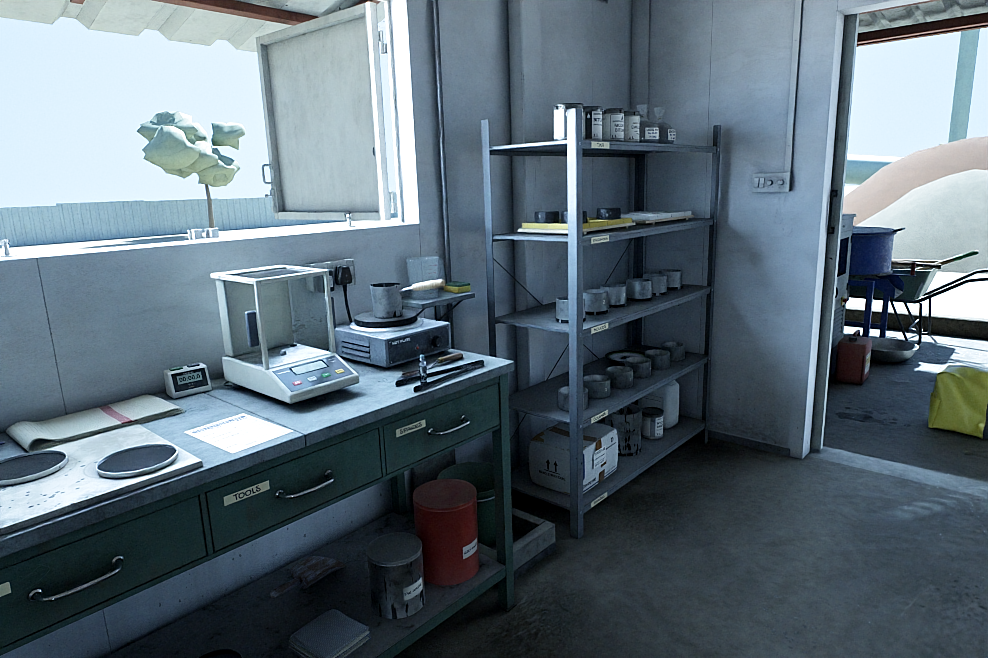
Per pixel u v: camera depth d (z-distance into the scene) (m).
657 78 3.299
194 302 1.811
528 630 2.021
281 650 1.727
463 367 1.881
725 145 3.134
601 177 3.289
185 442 1.397
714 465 3.134
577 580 2.267
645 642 1.952
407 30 2.257
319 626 1.753
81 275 1.594
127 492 1.170
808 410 3.145
